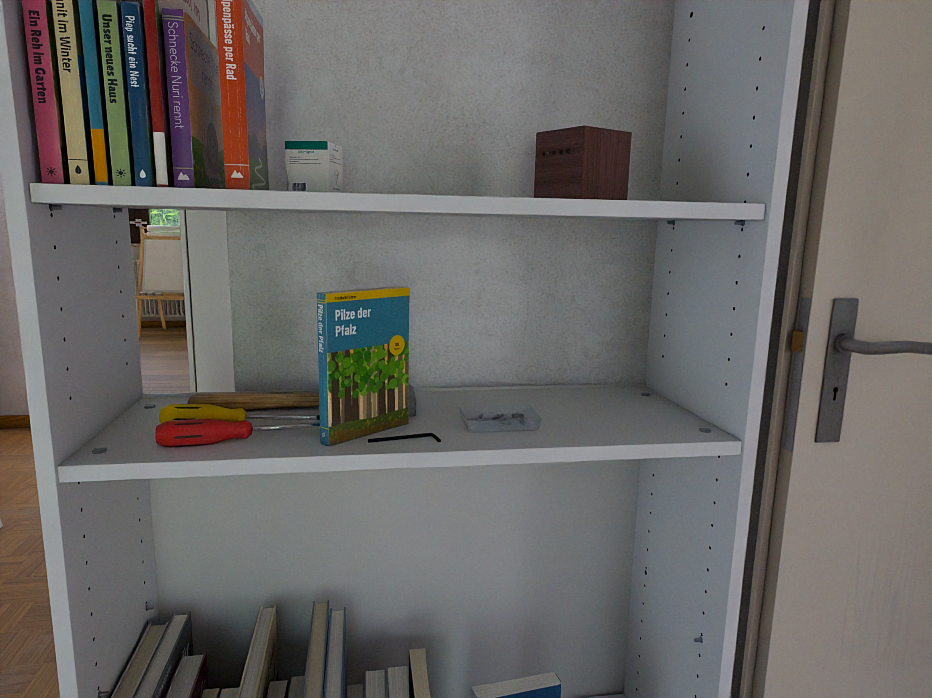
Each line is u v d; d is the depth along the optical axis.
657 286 1.005
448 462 0.732
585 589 1.105
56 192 0.619
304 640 1.041
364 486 1.006
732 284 0.805
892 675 1.115
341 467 0.713
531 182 0.977
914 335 0.989
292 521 0.999
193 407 0.786
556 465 1.052
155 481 0.953
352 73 0.907
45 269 0.647
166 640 0.893
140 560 0.914
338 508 1.007
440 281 0.984
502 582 1.077
